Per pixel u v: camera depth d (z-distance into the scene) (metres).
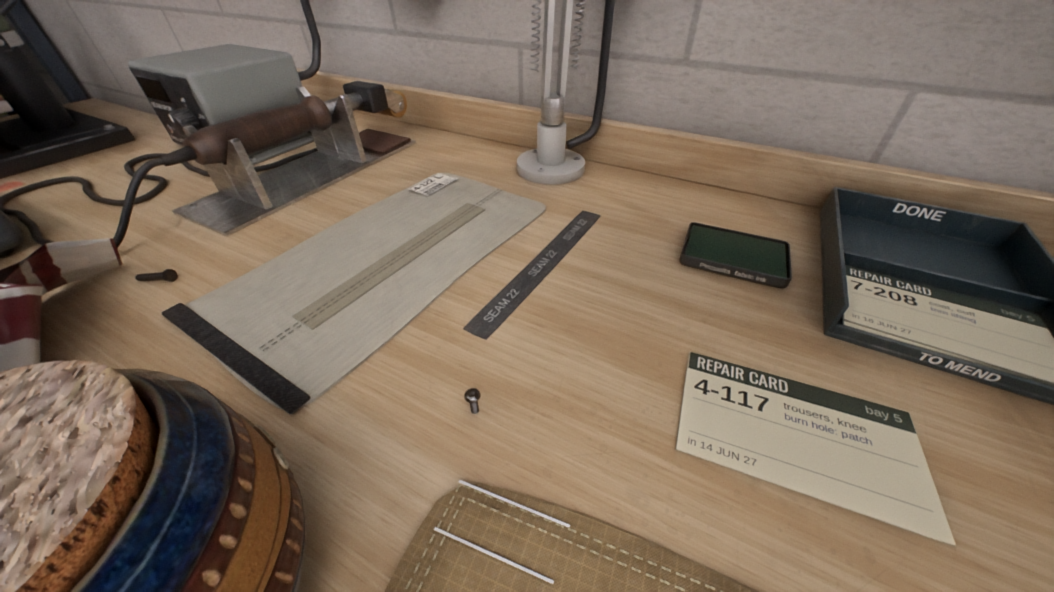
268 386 0.240
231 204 0.412
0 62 0.755
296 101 0.531
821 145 0.407
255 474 0.137
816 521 0.190
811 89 0.385
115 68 0.995
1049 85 0.315
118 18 0.861
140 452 0.110
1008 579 0.173
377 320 0.286
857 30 0.347
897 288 0.308
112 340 0.275
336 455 0.213
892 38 0.340
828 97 0.382
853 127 0.387
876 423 0.227
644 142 0.462
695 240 0.355
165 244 0.363
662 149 0.457
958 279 0.305
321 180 0.455
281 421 0.229
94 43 0.972
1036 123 0.330
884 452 0.214
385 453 0.214
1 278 0.272
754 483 0.203
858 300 0.298
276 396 0.235
